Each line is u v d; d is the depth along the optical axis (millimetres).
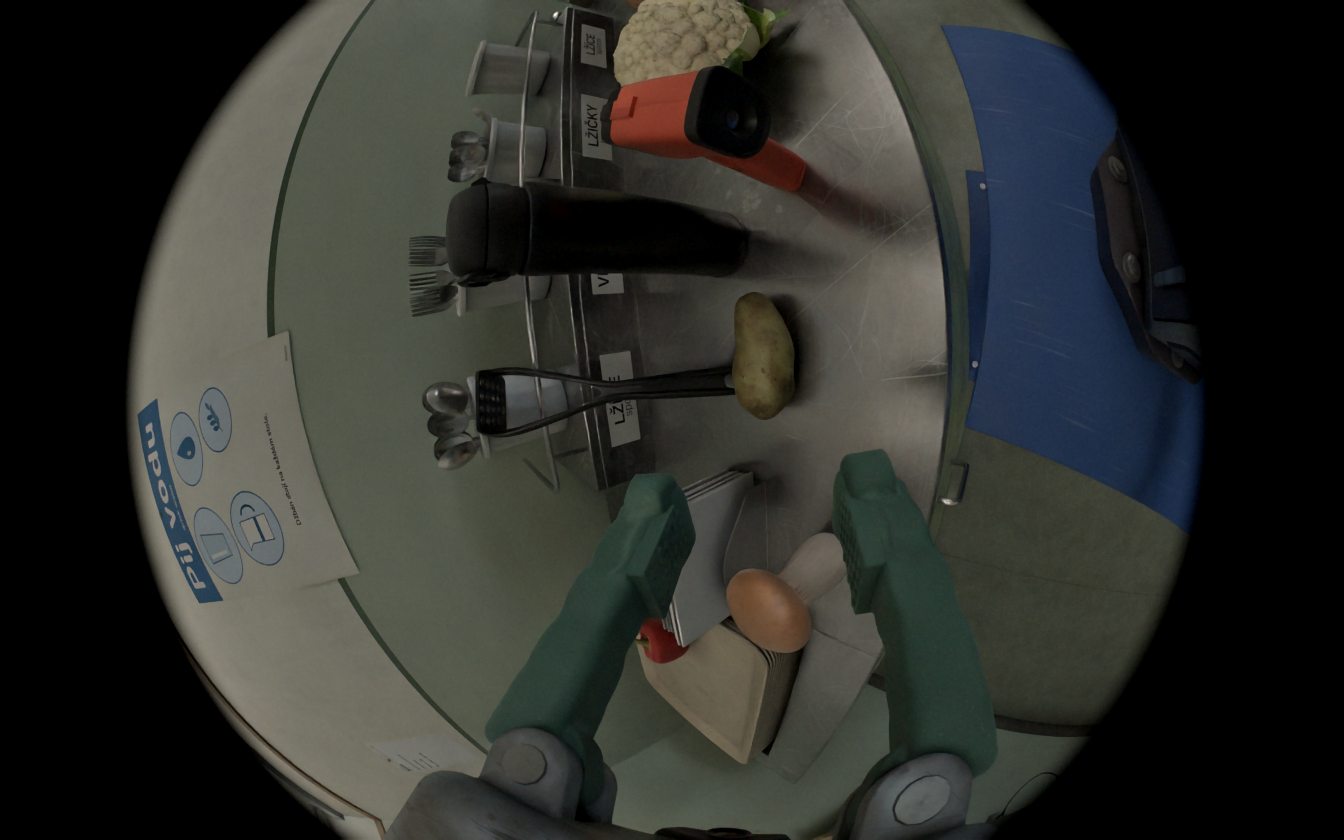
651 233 220
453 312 461
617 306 422
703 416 382
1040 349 178
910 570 55
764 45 172
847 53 136
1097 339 115
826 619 284
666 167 335
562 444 514
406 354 421
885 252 188
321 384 331
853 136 172
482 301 383
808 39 151
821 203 214
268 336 251
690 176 311
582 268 216
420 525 451
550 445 395
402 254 389
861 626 249
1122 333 83
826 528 275
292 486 294
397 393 418
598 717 53
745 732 385
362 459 385
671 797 629
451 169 336
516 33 368
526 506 572
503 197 156
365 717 300
